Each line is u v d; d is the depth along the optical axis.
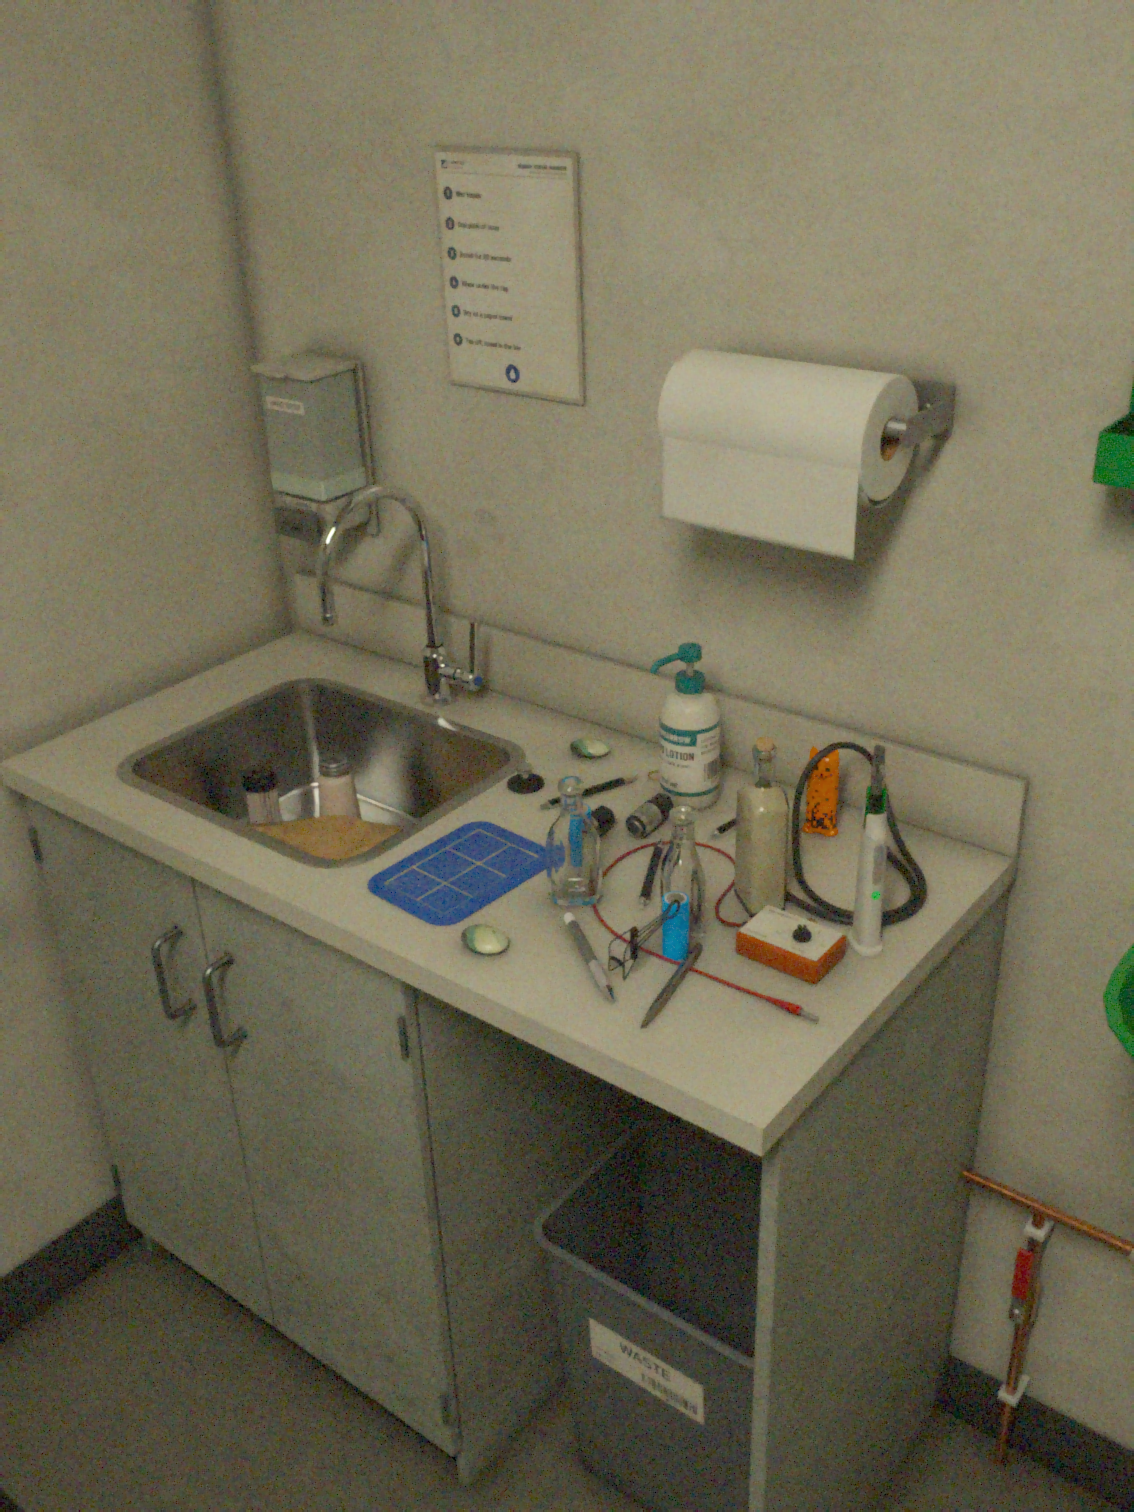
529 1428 1.953
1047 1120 1.663
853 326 1.429
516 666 1.898
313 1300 1.896
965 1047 1.597
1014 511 1.399
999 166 1.282
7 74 1.624
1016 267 1.307
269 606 2.145
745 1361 1.537
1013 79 1.246
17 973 1.965
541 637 1.868
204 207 1.873
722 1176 1.822
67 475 1.820
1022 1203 1.680
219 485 2.012
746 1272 1.854
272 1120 1.770
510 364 1.716
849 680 1.596
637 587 1.734
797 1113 1.241
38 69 1.650
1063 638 1.419
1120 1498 1.814
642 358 1.600
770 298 1.473
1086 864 1.501
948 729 1.541
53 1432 1.973
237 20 1.779
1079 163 1.240
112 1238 2.229
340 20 1.679
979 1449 1.901
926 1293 1.743
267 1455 1.931
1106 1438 1.798
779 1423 1.441
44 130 1.675
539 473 1.761
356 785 2.006
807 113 1.373
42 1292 2.146
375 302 1.820
